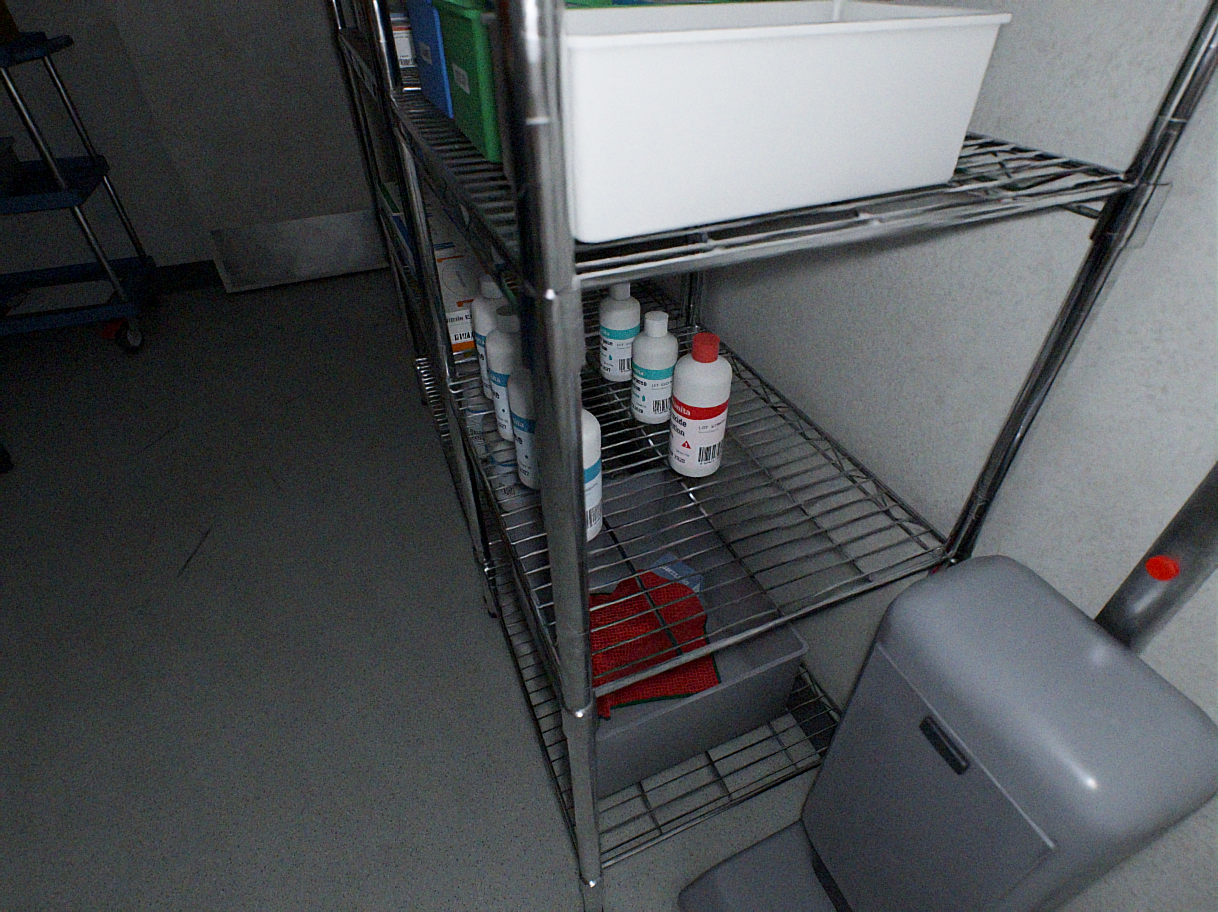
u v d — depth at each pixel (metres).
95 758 1.029
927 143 0.371
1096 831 0.369
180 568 1.346
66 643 1.201
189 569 1.344
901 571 0.612
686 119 0.301
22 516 1.474
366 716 1.083
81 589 1.303
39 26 1.905
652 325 0.731
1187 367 0.427
